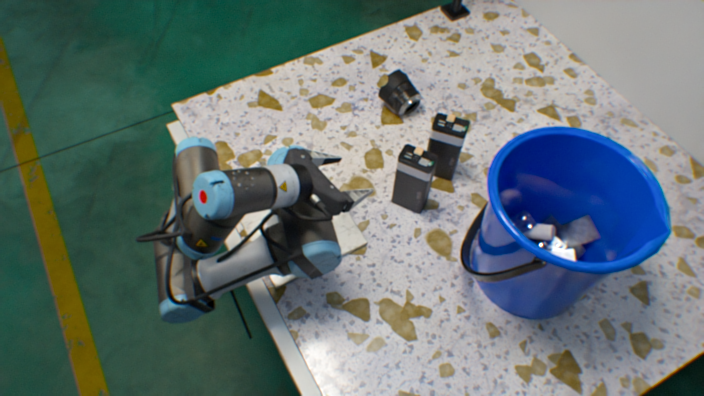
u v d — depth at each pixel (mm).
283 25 2685
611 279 1054
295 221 867
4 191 2118
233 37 2629
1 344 1793
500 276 840
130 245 2000
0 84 2425
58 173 2170
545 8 1425
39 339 1804
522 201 1064
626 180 900
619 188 919
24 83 2432
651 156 1222
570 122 1273
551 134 909
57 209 2078
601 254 987
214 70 2504
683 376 1781
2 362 1761
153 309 1867
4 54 2528
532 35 1437
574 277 824
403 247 1082
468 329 992
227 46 2594
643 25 1195
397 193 1102
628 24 1227
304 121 1259
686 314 1018
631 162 878
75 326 1830
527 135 902
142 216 2069
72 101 2380
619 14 1236
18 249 1983
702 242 1103
